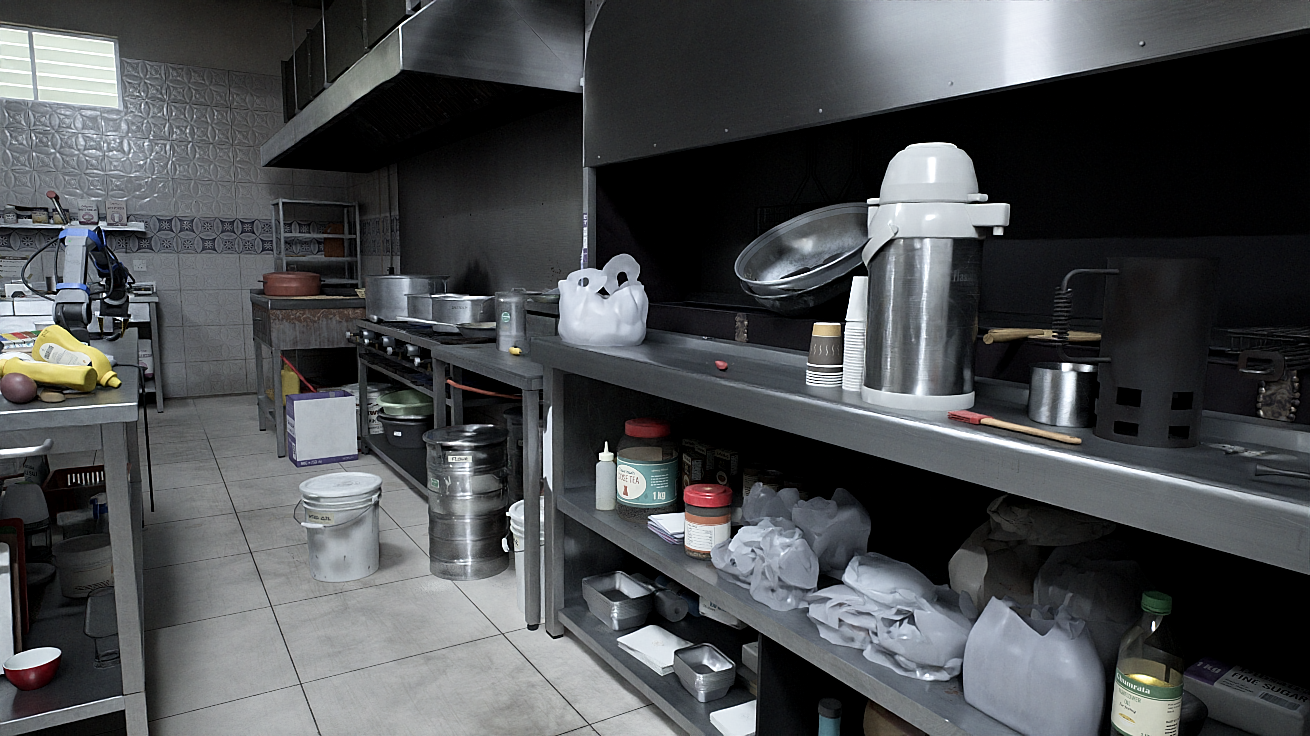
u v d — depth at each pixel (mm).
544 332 2942
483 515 3003
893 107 1464
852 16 1534
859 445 1356
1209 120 1428
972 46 1322
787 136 2346
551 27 3210
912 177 1305
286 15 6848
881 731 1748
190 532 3507
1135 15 1107
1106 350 1118
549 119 3693
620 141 2287
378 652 2465
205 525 3600
